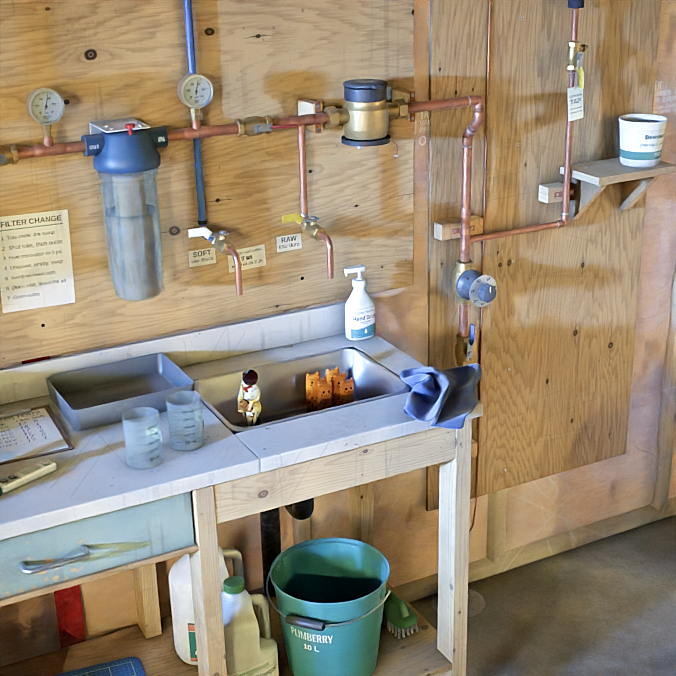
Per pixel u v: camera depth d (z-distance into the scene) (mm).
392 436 2260
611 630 3021
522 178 2855
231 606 2349
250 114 2452
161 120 2364
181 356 2541
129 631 2695
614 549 3388
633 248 3106
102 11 2238
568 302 3058
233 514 2157
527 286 2974
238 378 2520
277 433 2229
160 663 2581
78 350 2466
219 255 2525
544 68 2780
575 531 3413
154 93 2339
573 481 3307
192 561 2199
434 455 2343
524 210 2890
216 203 2481
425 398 2337
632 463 3396
